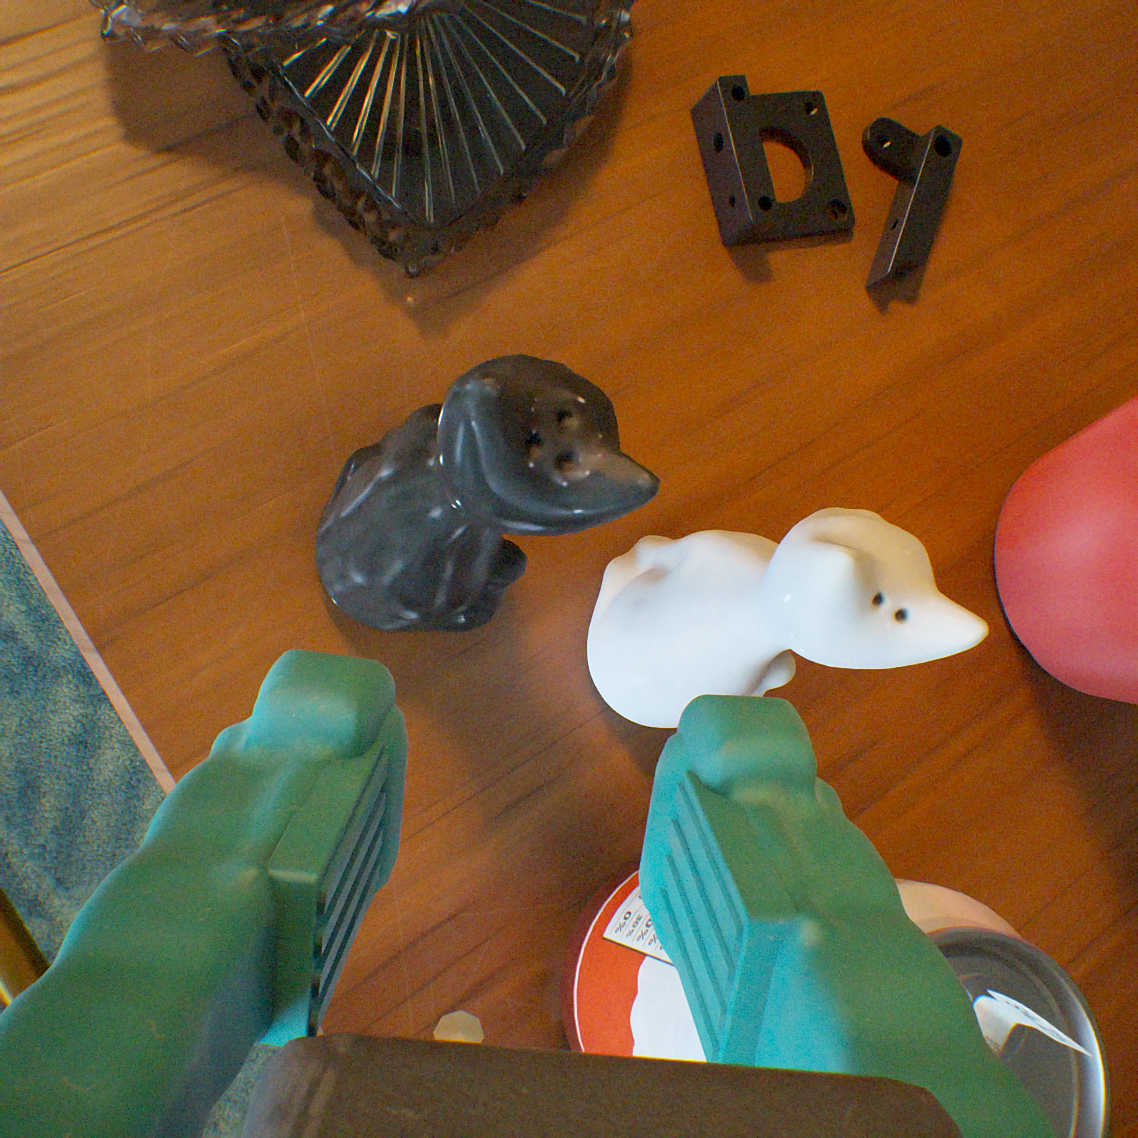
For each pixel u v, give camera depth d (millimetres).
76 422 288
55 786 1102
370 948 295
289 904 125
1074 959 360
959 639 232
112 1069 99
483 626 314
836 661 241
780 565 240
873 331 365
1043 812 363
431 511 250
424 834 303
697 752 153
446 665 310
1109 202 402
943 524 365
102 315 293
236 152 309
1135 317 400
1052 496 339
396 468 259
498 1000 303
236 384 302
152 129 303
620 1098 54
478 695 312
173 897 120
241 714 292
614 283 339
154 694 286
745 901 129
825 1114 54
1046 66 401
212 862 127
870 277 365
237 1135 1114
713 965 137
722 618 272
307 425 306
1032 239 390
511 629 317
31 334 287
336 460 307
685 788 153
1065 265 393
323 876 126
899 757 350
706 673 283
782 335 355
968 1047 115
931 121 382
